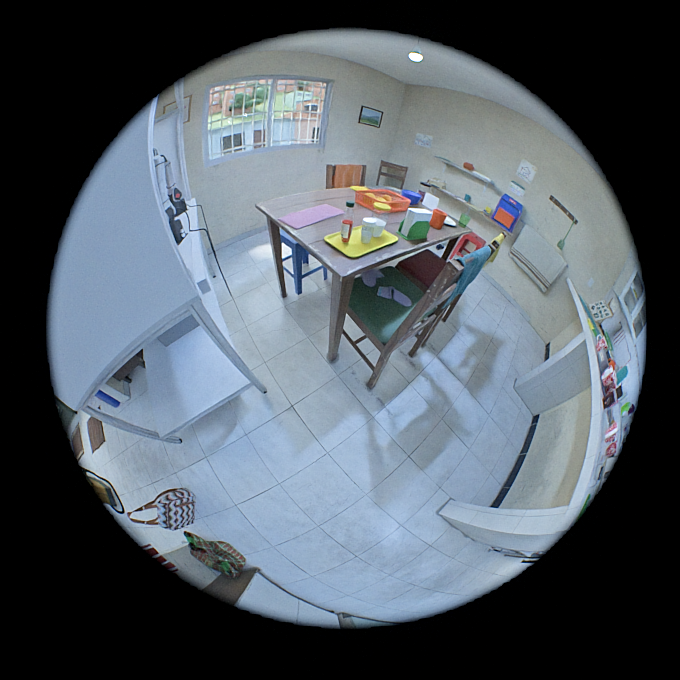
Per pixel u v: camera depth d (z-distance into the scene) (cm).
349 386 110.3
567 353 66.5
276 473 75.8
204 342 88.2
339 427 95.8
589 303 80.1
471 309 165.2
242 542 42.3
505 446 89.5
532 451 72.2
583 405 44.6
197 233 51.1
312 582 29.6
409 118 138.2
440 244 220.3
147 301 24.2
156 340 81.5
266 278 152.9
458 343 138.6
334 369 115.3
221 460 72.5
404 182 224.9
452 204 191.7
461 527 49.5
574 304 103.3
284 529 55.7
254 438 84.8
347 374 114.5
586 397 44.9
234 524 49.6
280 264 116.8
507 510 29.8
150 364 72.1
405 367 121.6
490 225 166.1
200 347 86.1
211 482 62.4
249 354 112.7
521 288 168.8
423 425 100.1
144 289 22.3
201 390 73.5
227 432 83.0
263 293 142.9
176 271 26.7
